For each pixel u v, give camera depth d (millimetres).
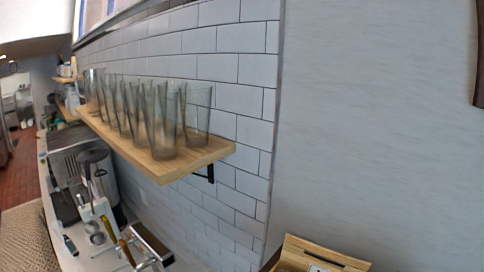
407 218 349
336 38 375
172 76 699
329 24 375
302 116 460
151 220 1153
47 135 1120
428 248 316
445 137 281
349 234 443
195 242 897
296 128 475
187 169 457
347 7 343
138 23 781
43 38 1658
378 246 399
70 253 820
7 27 1065
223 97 582
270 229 593
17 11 1107
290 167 507
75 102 1401
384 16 305
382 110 354
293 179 509
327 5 365
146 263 619
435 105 285
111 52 1018
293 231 544
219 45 549
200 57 600
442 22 237
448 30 233
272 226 585
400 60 310
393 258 376
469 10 190
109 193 1039
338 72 391
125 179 1286
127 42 871
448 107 268
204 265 887
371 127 374
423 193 322
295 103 463
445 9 224
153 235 732
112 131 618
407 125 328
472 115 236
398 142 345
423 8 252
